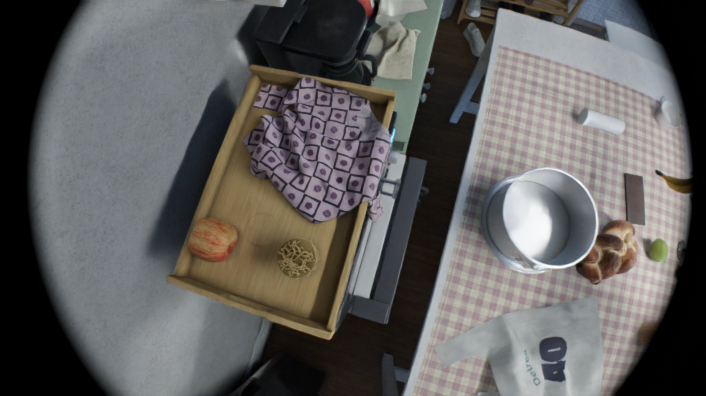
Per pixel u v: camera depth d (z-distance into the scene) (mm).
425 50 942
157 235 608
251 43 767
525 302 737
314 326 451
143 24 441
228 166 571
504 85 911
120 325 538
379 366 1472
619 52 926
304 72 800
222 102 720
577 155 834
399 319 1530
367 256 798
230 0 491
